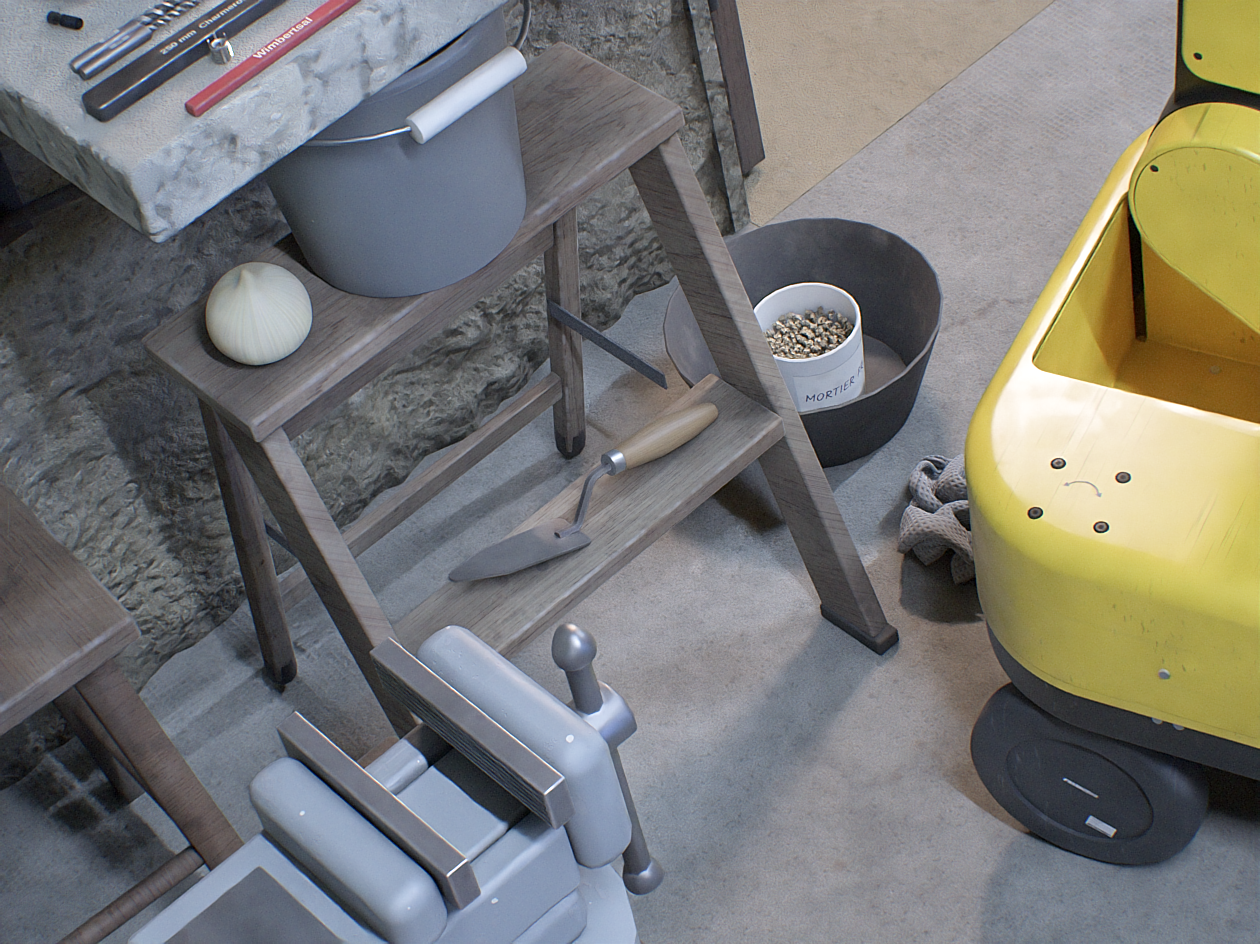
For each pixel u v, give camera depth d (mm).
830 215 2625
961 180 2626
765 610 2294
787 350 2400
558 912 992
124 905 1936
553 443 2478
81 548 2233
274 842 971
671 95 2481
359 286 1890
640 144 1971
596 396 2510
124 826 2256
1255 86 1677
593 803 961
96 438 2188
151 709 2342
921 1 2831
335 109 1641
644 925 2094
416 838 927
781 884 2098
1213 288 1766
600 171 1955
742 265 2470
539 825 968
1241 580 1739
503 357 2495
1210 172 1693
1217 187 1699
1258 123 1681
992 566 1869
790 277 2486
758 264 2475
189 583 2341
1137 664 1823
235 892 958
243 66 1593
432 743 1003
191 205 1598
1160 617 1775
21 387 2114
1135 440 1839
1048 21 2772
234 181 1612
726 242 2457
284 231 2236
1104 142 2627
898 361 2464
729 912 2089
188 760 2294
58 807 2283
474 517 2431
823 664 2242
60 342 2118
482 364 2485
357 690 2315
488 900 955
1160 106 2649
